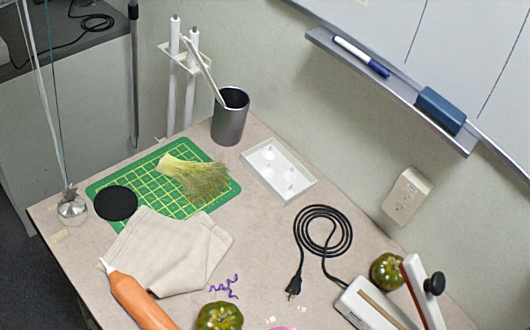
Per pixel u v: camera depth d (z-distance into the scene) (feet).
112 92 5.394
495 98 1.651
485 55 1.625
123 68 5.240
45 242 2.932
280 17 2.977
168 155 3.380
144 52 5.052
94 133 5.681
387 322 2.162
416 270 1.835
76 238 2.950
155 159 3.428
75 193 2.894
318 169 3.290
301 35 2.874
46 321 5.350
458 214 2.145
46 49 4.596
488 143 1.766
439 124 1.917
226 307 2.362
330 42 2.466
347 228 2.852
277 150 3.443
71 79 4.888
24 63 4.395
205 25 3.822
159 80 5.033
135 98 5.114
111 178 3.308
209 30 3.804
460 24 1.701
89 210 3.116
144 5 4.580
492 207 1.876
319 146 3.180
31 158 5.307
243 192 3.174
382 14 2.152
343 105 2.792
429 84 2.042
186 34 4.148
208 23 3.770
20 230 6.401
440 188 2.237
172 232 2.836
